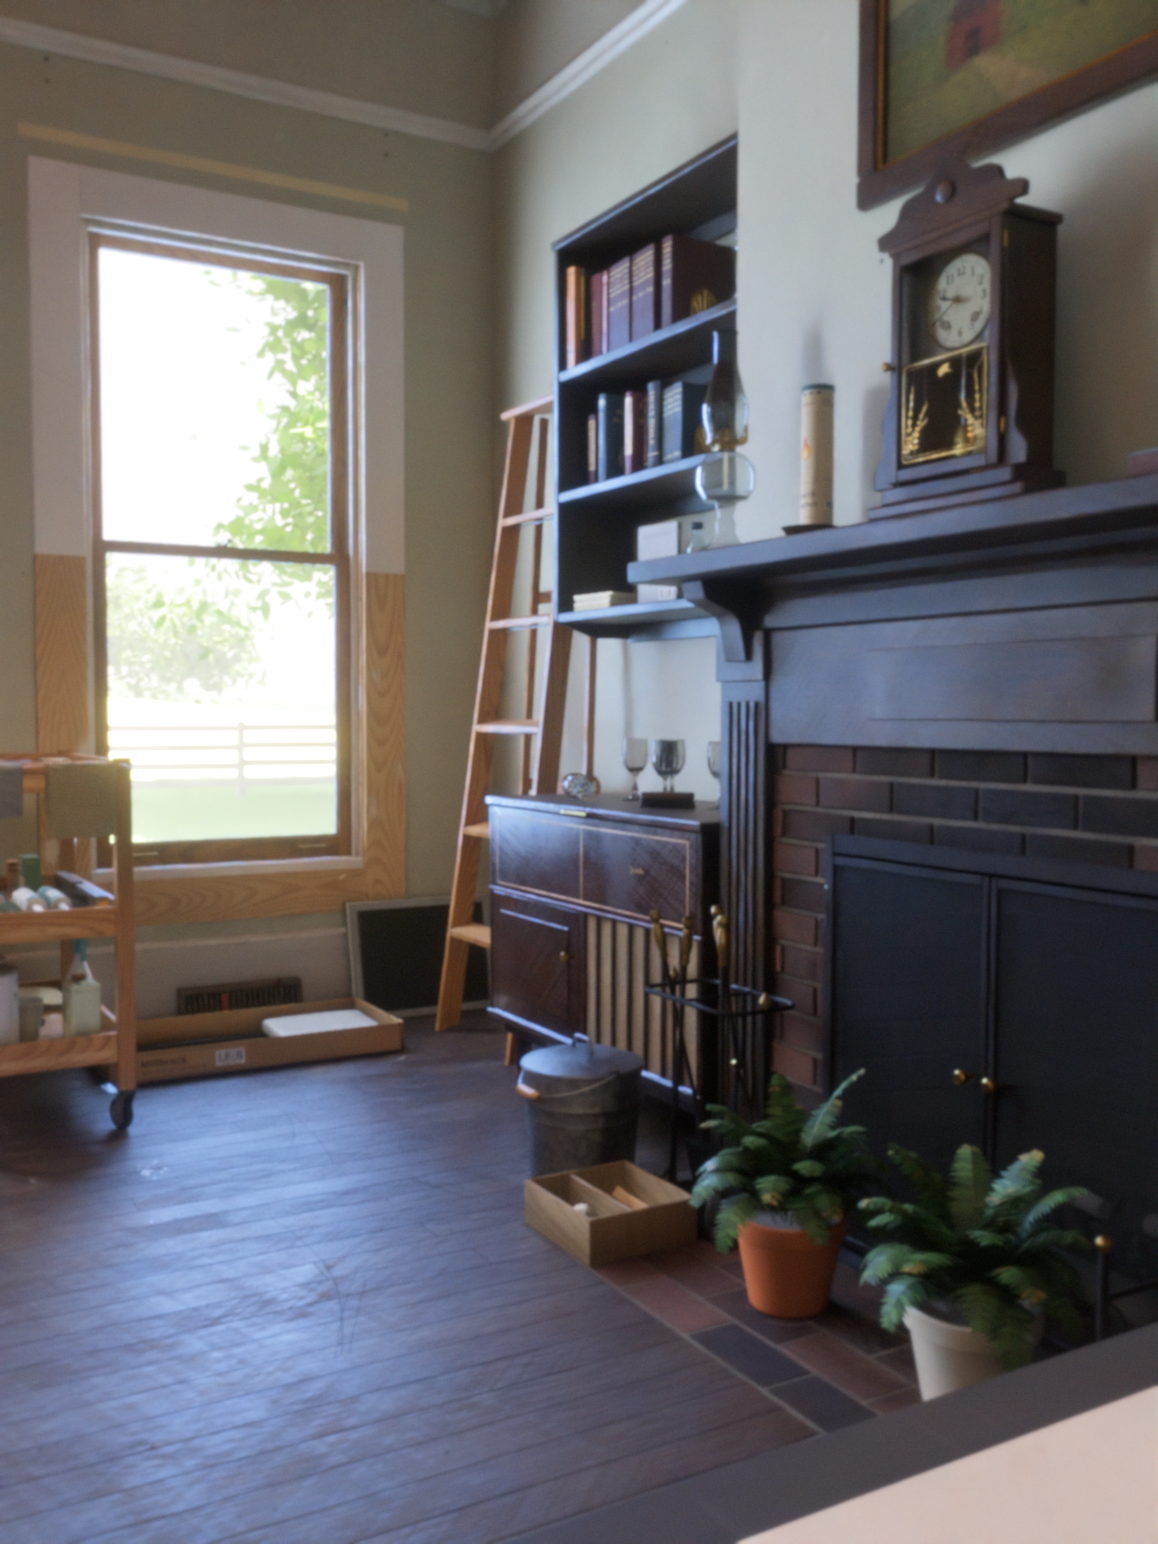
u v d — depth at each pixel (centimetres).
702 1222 265.8
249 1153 310.3
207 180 418.8
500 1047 408.8
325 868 446.8
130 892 322.8
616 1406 197.7
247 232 423.6
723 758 285.5
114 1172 297.3
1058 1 209.7
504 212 459.1
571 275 374.8
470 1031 429.1
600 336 370.4
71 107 398.6
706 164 318.9
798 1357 212.0
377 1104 349.2
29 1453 184.8
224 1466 181.8
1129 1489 34.8
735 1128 235.1
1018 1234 191.3
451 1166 301.8
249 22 423.0
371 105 440.2
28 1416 194.5
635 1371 208.2
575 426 382.9
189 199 414.5
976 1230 198.5
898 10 239.4
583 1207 258.7
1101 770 206.2
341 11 437.3
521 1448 186.4
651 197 339.4
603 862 322.6
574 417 382.6
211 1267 246.7
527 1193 266.6
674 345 341.2
